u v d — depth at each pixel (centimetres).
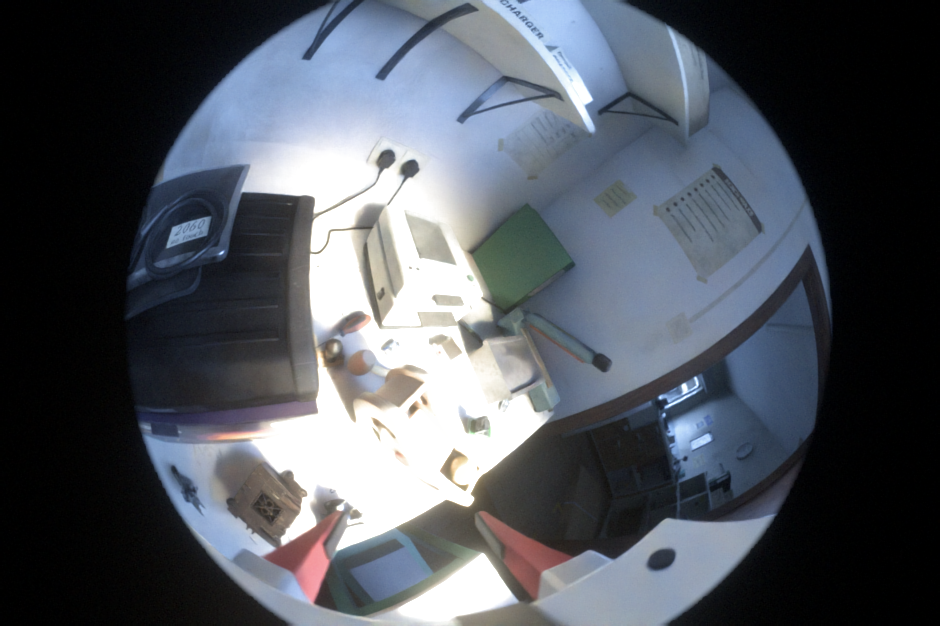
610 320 67.7
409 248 38.8
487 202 68.1
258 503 10.3
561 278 79.5
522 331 69.5
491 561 79.3
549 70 15.0
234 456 12.5
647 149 48.1
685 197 43.1
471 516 94.7
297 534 12.7
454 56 20.1
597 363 51.8
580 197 71.1
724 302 38.4
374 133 32.4
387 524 23.3
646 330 59.0
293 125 19.4
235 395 7.1
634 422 186.7
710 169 31.4
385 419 21.2
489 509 104.1
